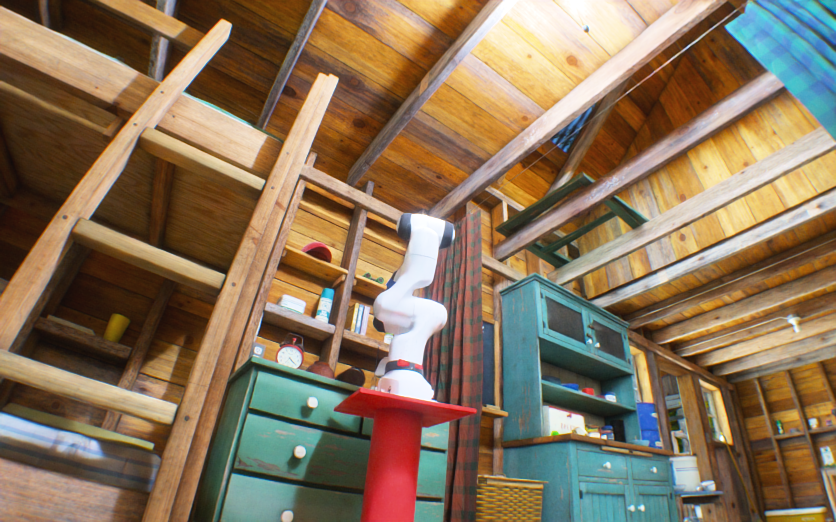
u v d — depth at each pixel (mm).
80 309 1400
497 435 2303
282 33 1695
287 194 1033
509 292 2661
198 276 750
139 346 1361
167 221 1390
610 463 1907
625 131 3545
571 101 1768
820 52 830
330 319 2017
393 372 1149
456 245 2138
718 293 2942
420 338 1240
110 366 1383
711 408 4595
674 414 14081
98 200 722
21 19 773
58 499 502
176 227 1418
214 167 875
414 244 1335
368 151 2170
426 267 1314
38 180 1242
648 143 3428
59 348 1298
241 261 813
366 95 1958
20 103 942
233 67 1858
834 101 783
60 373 541
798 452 3921
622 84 3193
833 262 2627
